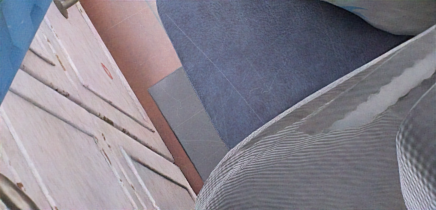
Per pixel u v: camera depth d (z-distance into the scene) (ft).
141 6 4.251
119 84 3.611
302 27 1.946
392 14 1.791
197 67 2.002
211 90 1.987
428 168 0.872
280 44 1.947
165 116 2.858
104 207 2.360
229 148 1.982
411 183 0.933
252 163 1.066
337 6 1.938
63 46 3.045
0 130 1.984
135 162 3.018
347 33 1.927
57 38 3.053
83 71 3.145
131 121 3.378
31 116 2.261
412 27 1.833
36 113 2.317
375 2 1.743
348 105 1.070
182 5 2.024
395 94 1.052
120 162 2.827
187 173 4.046
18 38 0.327
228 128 1.969
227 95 1.970
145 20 4.233
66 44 3.159
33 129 2.211
